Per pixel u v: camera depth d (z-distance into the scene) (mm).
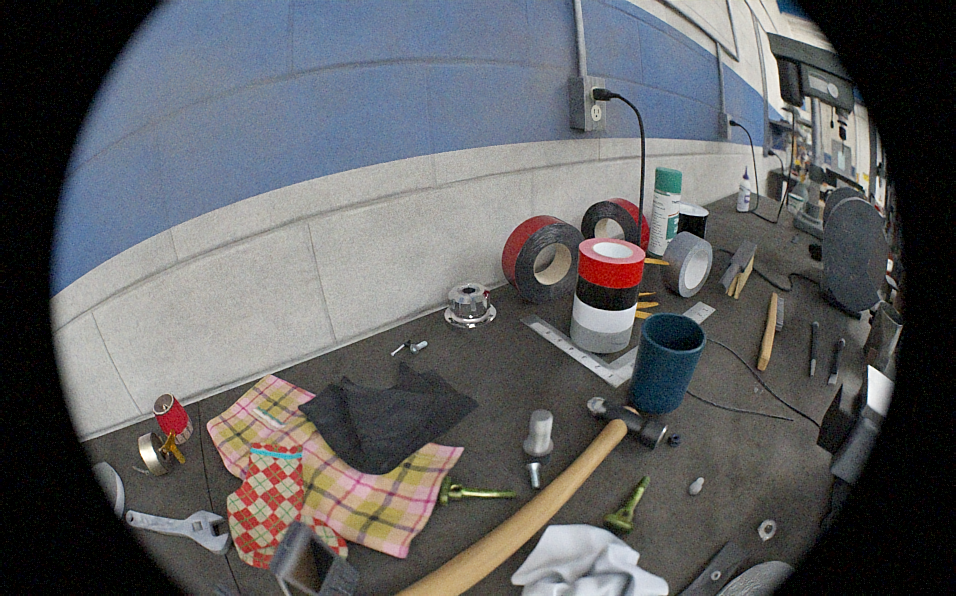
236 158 371
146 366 353
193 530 206
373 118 466
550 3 540
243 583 180
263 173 403
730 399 382
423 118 510
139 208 295
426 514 288
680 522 250
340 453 346
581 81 612
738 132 1362
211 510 251
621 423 357
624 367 468
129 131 241
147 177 290
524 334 556
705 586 163
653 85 808
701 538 224
